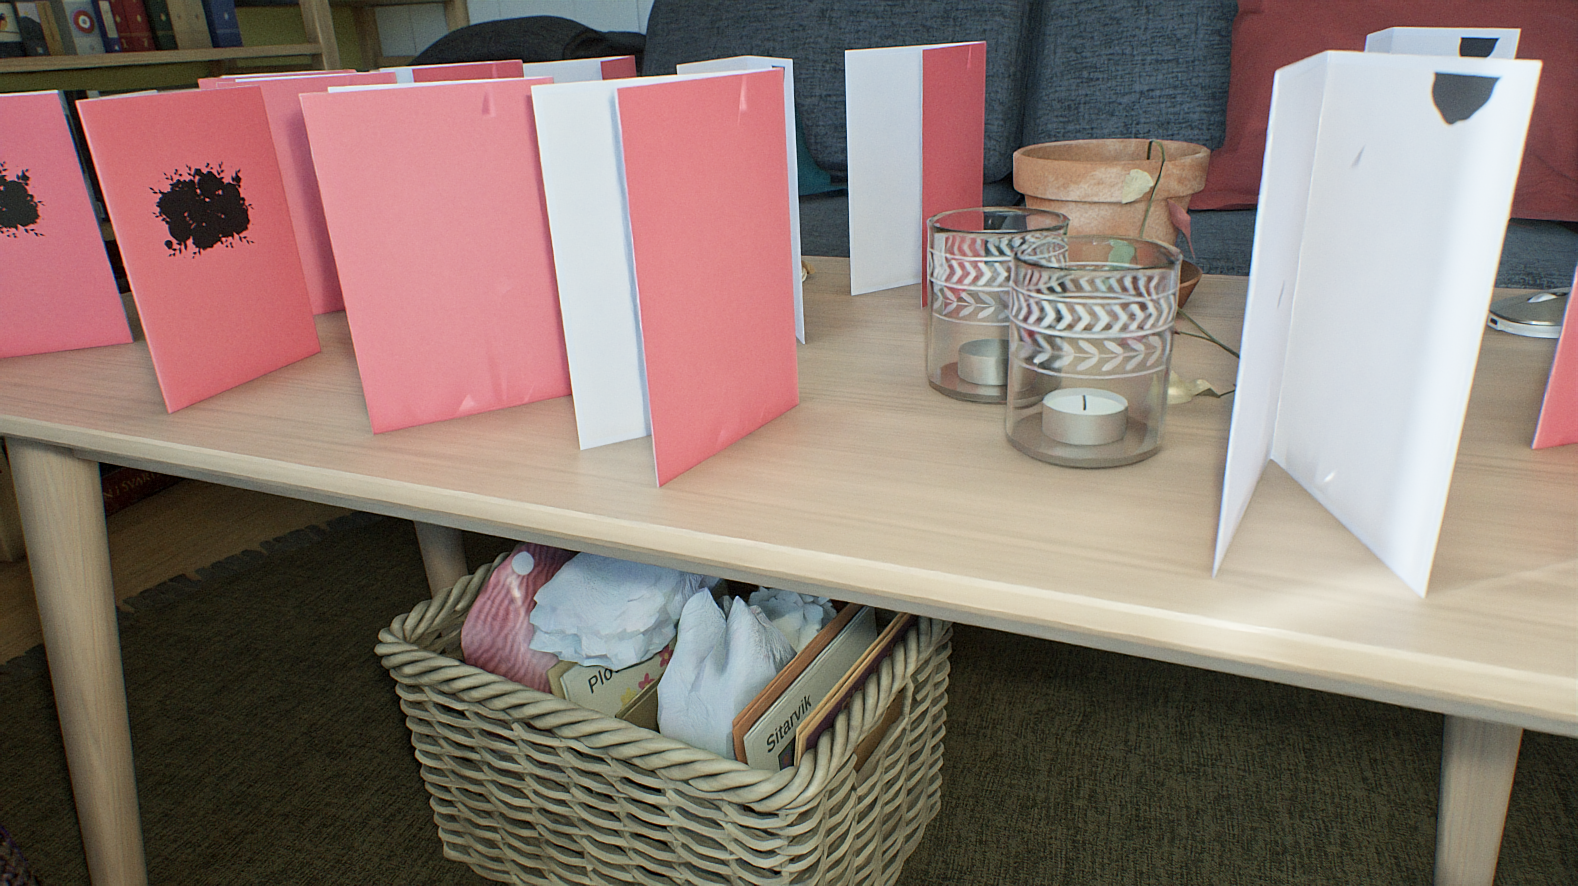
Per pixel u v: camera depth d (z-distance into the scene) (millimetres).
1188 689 1105
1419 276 341
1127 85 1581
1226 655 345
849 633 843
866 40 1720
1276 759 997
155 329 572
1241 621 339
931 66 669
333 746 1084
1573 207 1224
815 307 736
